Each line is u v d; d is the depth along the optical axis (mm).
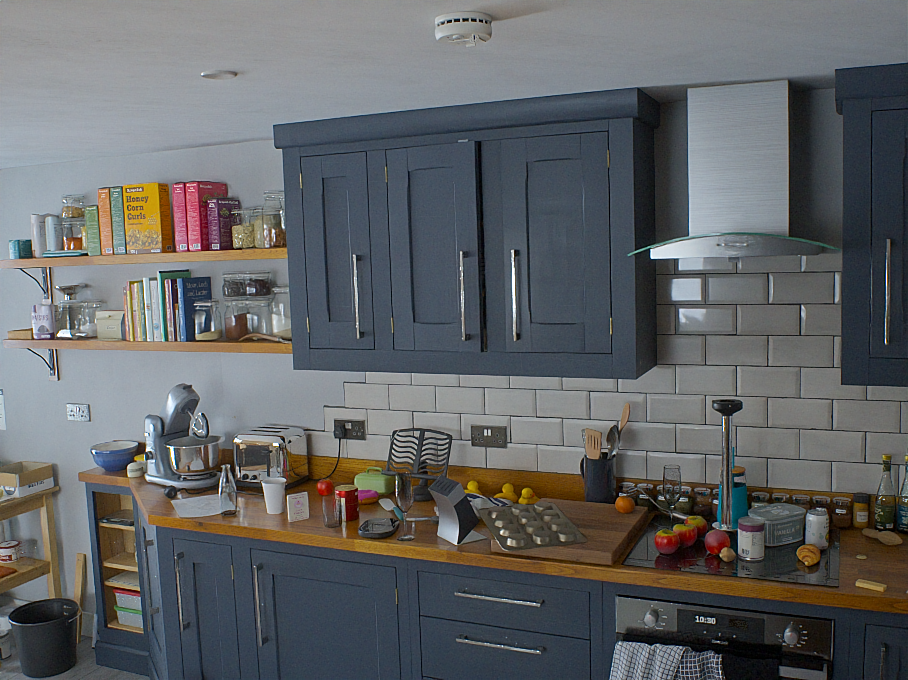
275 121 3128
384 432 3558
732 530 2693
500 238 2924
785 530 2698
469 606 2808
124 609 4022
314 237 3207
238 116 2979
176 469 3601
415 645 2905
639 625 2577
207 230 3624
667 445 3107
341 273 3190
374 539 2917
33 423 4372
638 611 2573
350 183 3124
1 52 1914
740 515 2818
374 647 2981
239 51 2020
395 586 2909
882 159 2444
